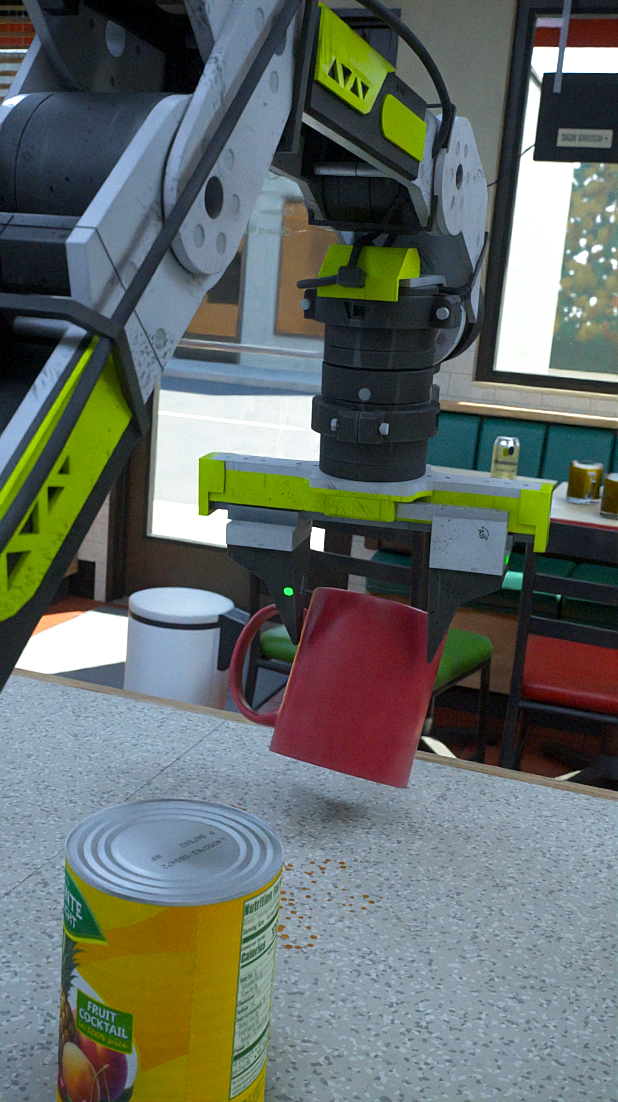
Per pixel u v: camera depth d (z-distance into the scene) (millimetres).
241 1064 390
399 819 663
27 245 296
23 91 345
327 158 540
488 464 3603
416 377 564
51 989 479
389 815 667
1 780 672
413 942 536
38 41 350
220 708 2848
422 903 571
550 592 2185
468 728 3185
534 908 575
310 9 361
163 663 2742
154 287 320
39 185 322
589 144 3454
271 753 743
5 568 270
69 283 295
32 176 323
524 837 652
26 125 326
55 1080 425
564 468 3528
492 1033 473
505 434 3586
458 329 603
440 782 719
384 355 555
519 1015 486
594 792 722
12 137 326
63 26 350
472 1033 472
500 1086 441
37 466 263
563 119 3466
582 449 3511
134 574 4350
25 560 277
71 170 318
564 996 503
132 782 683
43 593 288
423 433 571
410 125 472
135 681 2789
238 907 371
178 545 4263
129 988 370
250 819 424
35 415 279
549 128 3485
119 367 294
